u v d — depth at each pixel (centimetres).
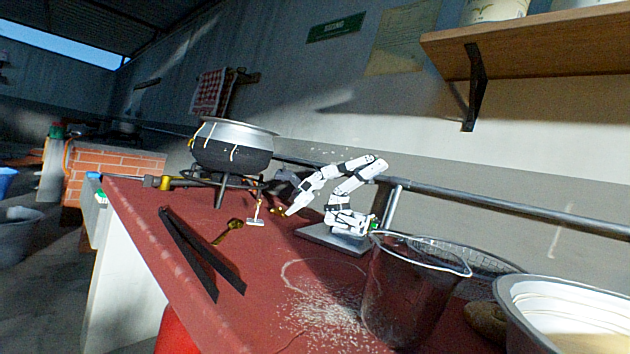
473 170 59.4
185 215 53.4
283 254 43.6
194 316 26.3
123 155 178.6
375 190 75.6
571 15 34.7
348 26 93.0
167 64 248.3
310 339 23.7
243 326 23.6
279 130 110.2
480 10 46.0
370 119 80.6
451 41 47.1
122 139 195.0
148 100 274.1
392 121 75.5
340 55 93.6
